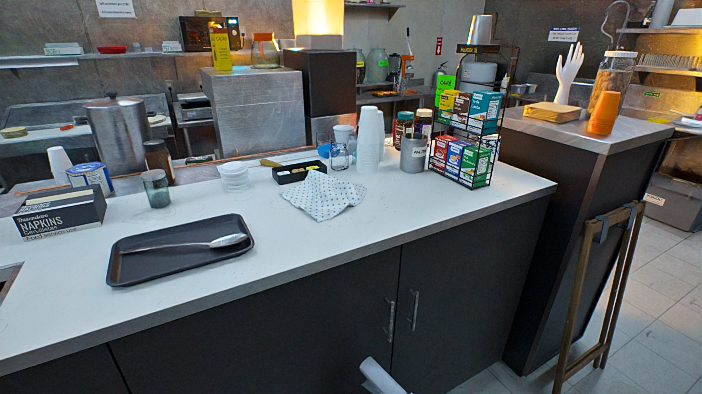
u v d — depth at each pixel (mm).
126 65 3147
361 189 1162
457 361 1449
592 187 1195
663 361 1779
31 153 2444
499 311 1457
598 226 1275
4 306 676
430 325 1221
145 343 698
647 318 2055
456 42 4906
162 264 802
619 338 1920
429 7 4467
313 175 1187
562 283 1427
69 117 2756
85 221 940
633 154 1273
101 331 630
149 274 768
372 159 1302
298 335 909
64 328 628
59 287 730
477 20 1044
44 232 901
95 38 2962
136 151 1432
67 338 607
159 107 3067
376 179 1278
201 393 824
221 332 781
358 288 952
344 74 1702
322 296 895
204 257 828
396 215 1027
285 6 3615
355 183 1172
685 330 1967
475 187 1196
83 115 2742
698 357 1798
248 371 872
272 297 814
